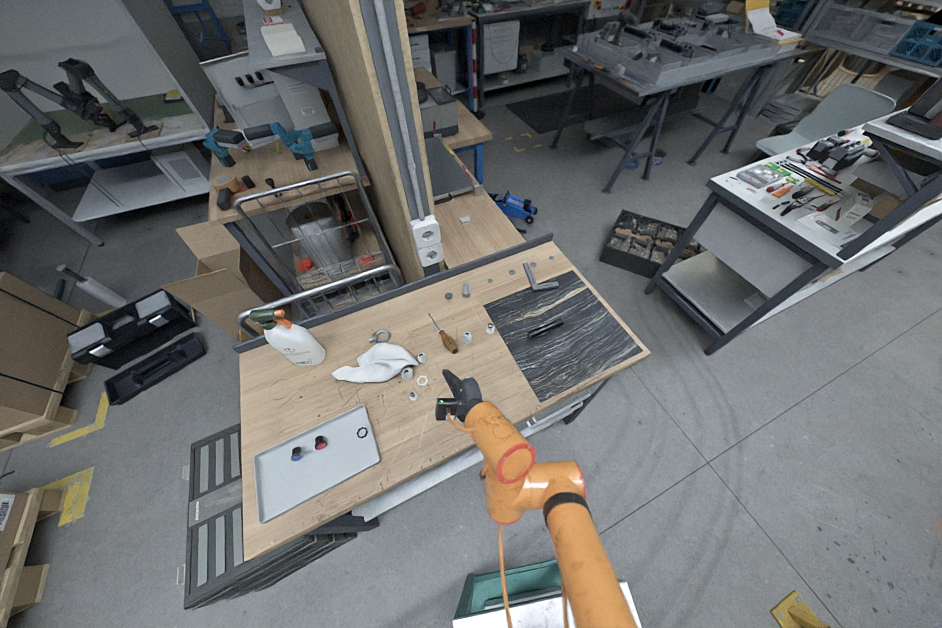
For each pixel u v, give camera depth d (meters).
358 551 1.421
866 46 2.869
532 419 1.113
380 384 0.941
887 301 2.198
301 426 0.872
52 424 1.691
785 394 1.820
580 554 0.439
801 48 2.626
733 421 1.735
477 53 3.748
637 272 2.356
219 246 1.858
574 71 4.379
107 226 2.768
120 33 2.383
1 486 1.590
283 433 0.862
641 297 2.243
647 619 1.282
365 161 1.600
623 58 2.401
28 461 1.657
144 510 1.523
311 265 2.108
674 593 1.327
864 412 1.755
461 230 1.340
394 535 1.454
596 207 2.844
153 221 2.801
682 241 1.831
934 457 1.618
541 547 1.422
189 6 2.834
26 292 1.784
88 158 2.193
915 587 1.329
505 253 1.219
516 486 0.550
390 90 0.672
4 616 1.224
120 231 2.727
